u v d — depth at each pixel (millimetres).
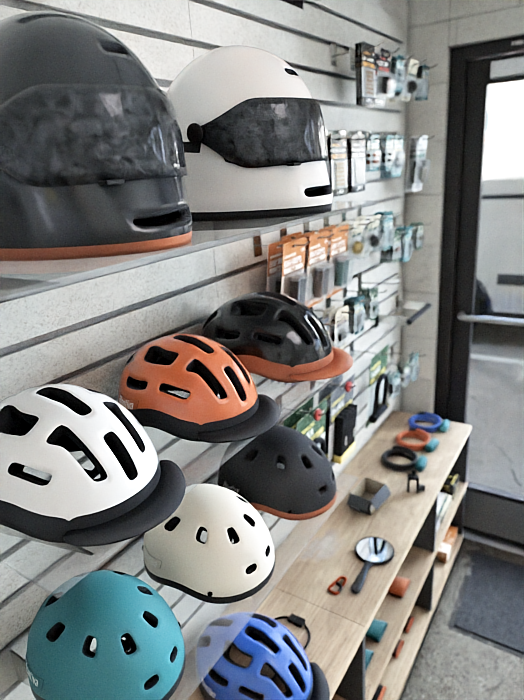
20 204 496
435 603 2028
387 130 1849
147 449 639
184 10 954
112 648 681
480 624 2052
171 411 757
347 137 1295
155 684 692
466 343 2273
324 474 1070
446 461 1959
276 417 796
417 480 1772
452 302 2221
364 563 1482
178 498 615
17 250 523
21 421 730
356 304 1544
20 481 562
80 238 504
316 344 955
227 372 798
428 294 2227
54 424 584
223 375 775
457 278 2205
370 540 1569
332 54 1436
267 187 752
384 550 1525
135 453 613
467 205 2092
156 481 639
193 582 854
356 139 1409
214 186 764
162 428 766
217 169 752
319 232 1372
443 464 1942
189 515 888
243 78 723
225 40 1059
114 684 669
